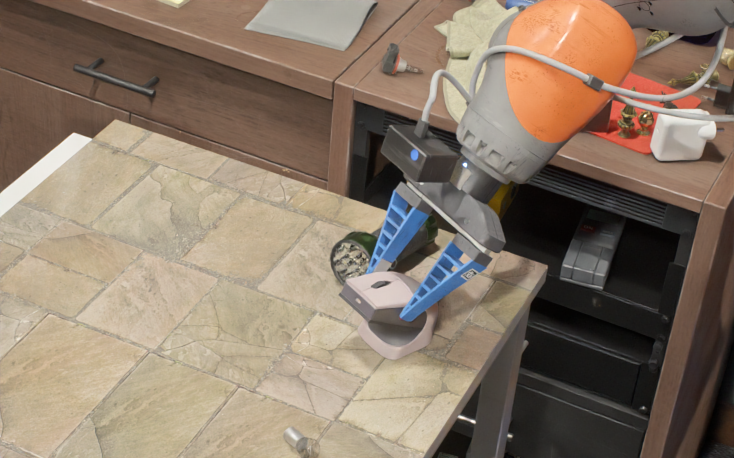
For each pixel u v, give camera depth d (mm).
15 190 1928
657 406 2193
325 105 2212
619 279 2166
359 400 1670
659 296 2143
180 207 1919
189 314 1762
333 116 2183
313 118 2234
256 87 2252
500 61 1637
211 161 2002
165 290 1792
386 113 2153
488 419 1992
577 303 2173
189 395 1658
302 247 1873
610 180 2031
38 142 2517
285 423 1634
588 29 1592
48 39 2388
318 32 2244
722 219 1987
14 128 2525
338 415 1650
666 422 2201
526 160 1639
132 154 2002
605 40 1597
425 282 1676
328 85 2158
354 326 1765
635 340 2210
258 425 1629
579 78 1595
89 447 1587
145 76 2338
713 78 2206
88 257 1830
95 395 1647
